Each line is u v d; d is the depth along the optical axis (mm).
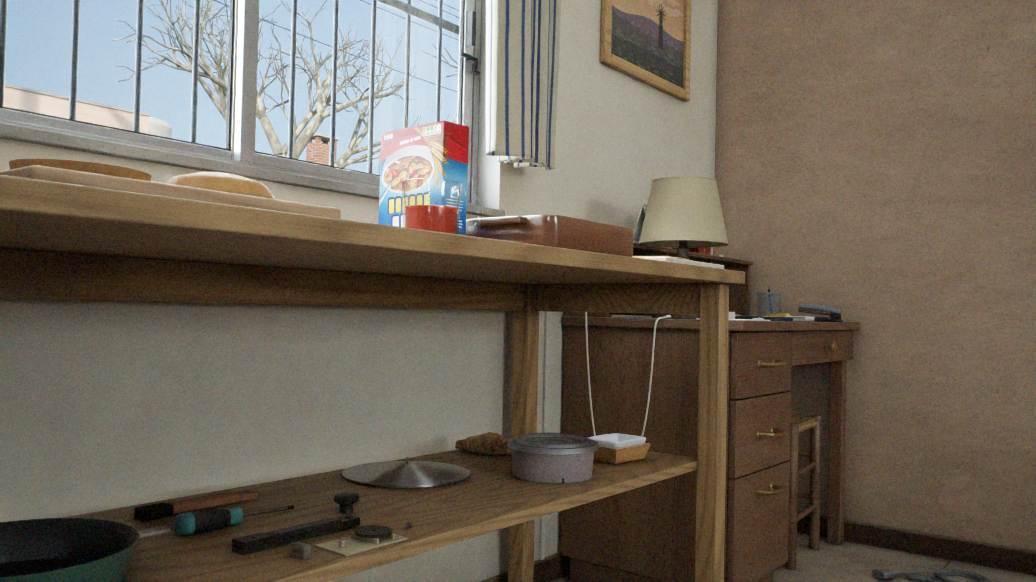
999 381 2587
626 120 2672
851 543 2825
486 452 1838
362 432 1803
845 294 2881
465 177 1406
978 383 2622
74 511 1327
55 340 1303
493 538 2156
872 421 2814
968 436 2635
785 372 2326
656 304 1919
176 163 1437
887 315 2795
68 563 998
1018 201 2570
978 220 2636
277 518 1253
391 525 1228
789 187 3013
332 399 1737
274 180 1598
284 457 1643
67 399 1318
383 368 1849
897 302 2776
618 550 2254
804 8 2999
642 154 2753
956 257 2672
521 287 2127
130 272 1325
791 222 3005
